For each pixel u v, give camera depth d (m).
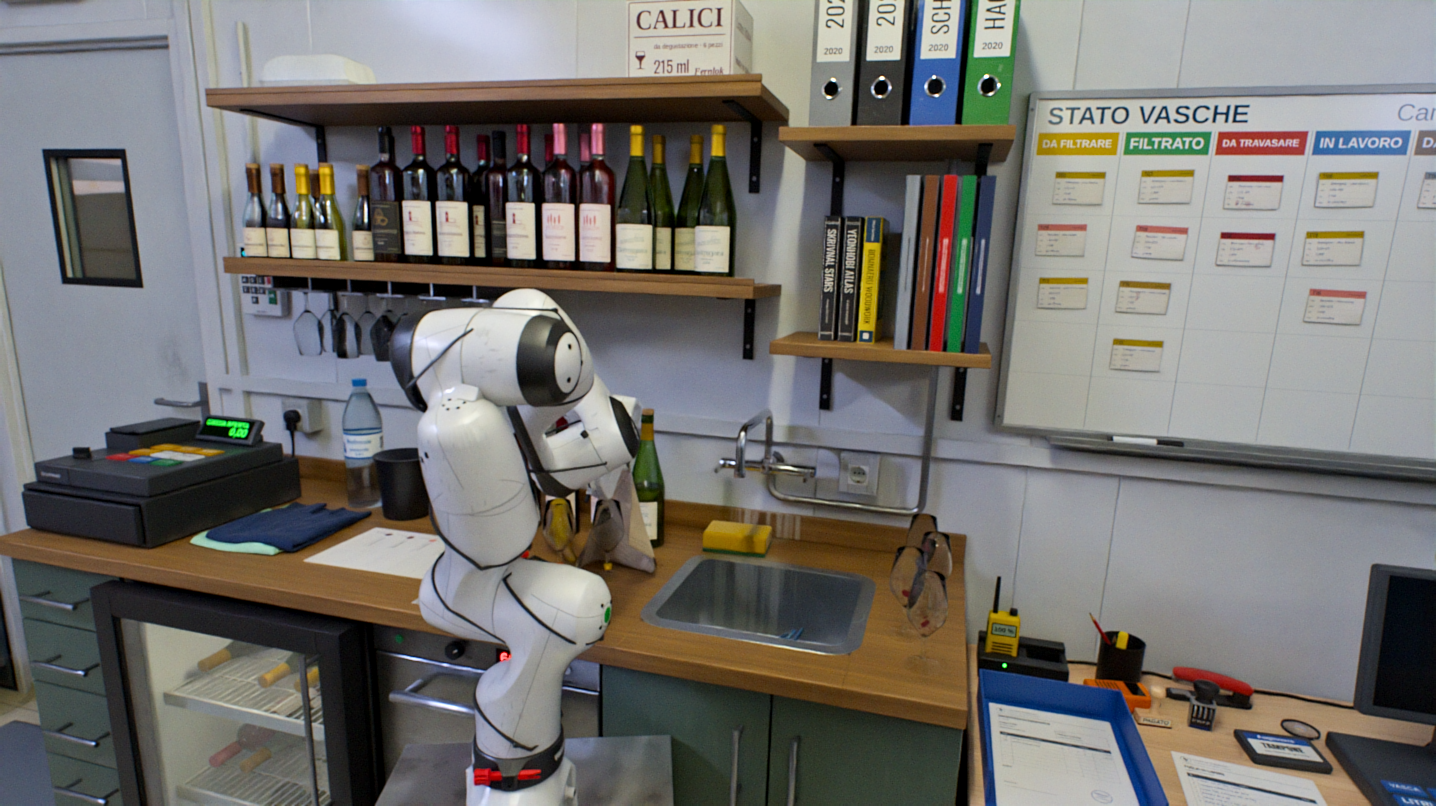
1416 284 1.371
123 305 2.248
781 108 1.532
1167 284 1.471
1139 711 1.416
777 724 1.237
